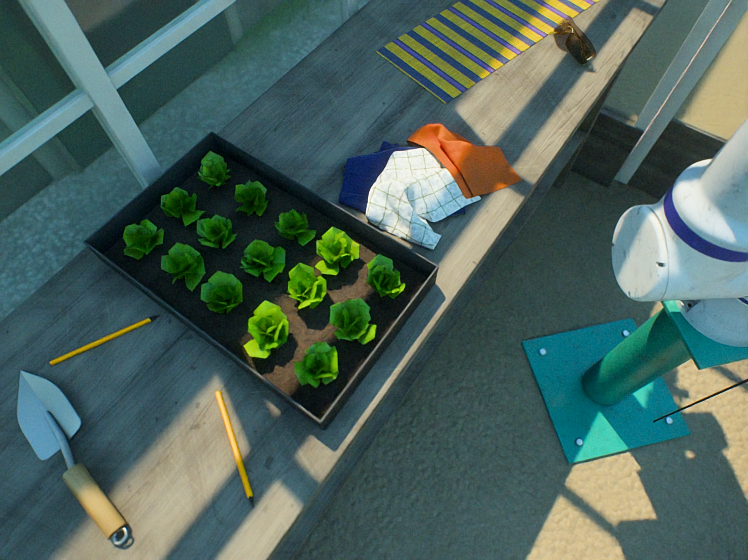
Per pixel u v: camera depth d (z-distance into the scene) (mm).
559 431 1470
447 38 1116
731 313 900
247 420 725
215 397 742
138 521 665
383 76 1063
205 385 751
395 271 787
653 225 755
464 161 907
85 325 801
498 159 942
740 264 699
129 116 834
